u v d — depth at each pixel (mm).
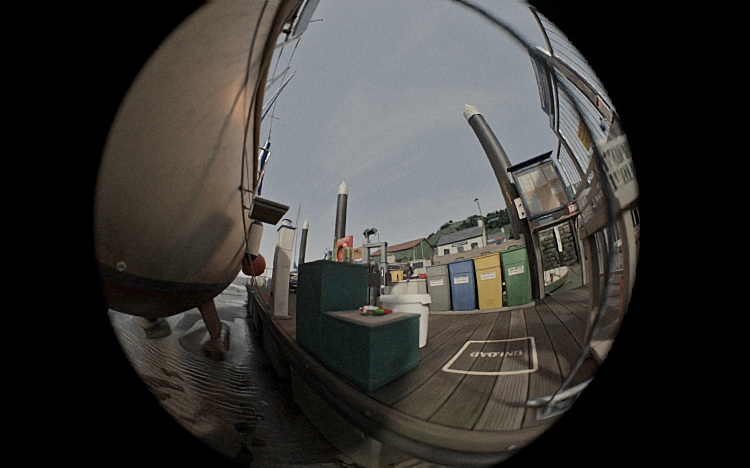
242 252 1499
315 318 842
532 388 150
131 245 128
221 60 157
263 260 1898
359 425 284
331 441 472
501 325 936
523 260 1345
